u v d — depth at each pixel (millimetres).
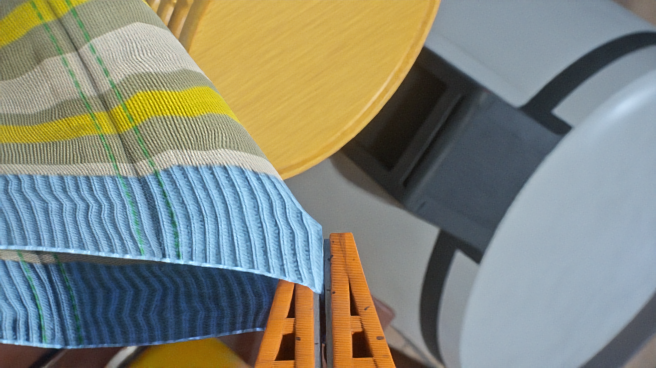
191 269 332
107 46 334
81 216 306
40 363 1046
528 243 1422
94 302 318
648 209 1537
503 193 1381
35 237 296
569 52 1442
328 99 547
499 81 1434
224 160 318
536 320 1505
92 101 331
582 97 1409
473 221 1379
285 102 532
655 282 1649
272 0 501
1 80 339
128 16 336
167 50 332
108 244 300
